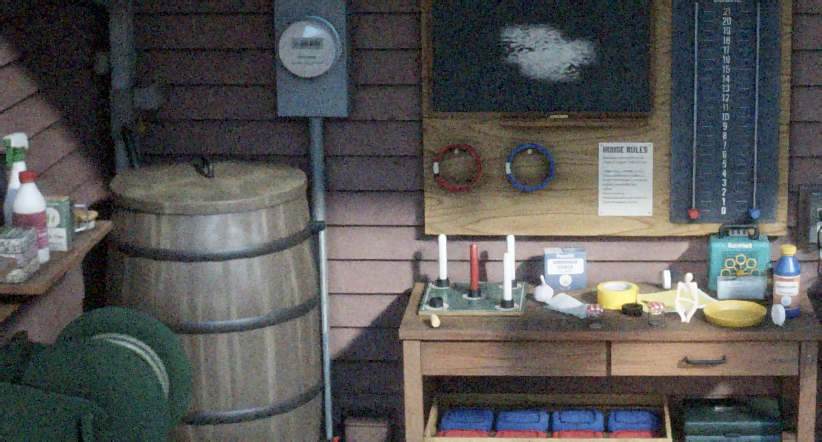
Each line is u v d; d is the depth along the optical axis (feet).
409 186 15.636
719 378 15.986
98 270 14.963
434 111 15.334
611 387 15.996
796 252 15.736
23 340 12.621
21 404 11.841
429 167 15.475
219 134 15.579
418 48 15.436
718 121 15.355
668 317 14.659
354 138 15.572
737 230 15.420
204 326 13.463
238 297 13.524
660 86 15.319
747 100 15.317
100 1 14.347
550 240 15.746
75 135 14.293
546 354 14.381
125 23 14.845
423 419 15.695
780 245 15.734
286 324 13.845
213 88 15.513
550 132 15.406
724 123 15.358
